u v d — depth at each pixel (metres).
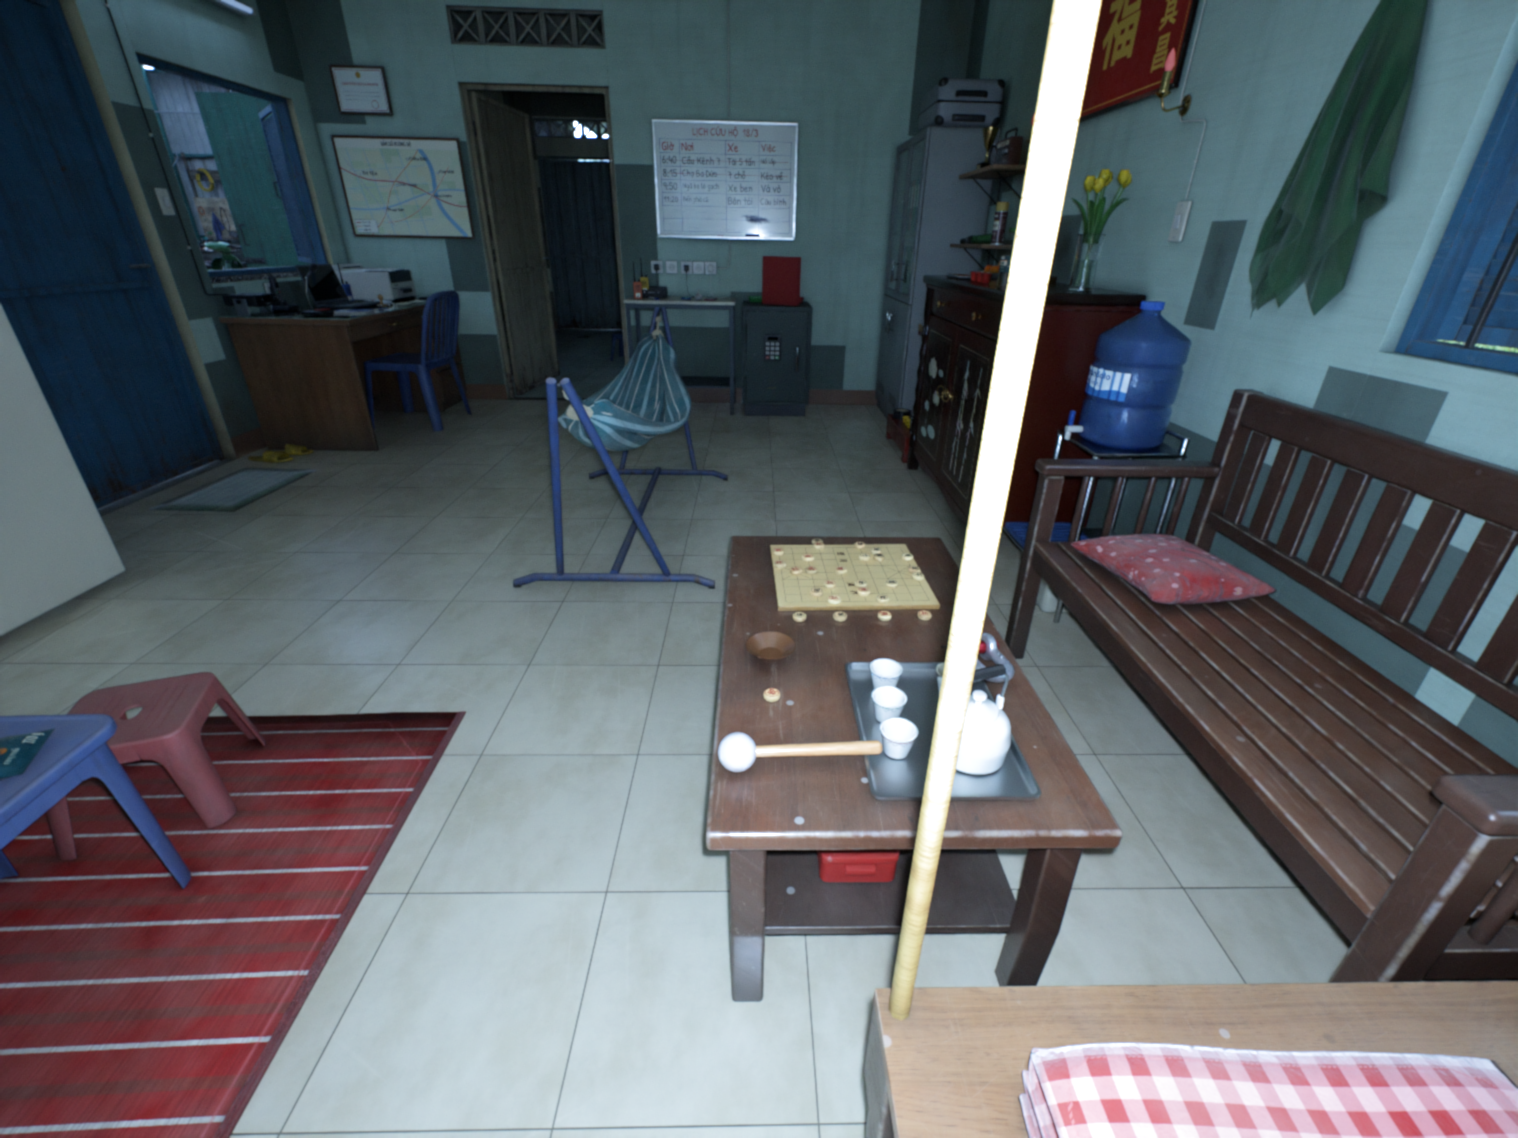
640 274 4.932
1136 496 2.419
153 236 3.300
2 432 2.054
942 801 0.558
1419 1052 0.681
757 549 1.776
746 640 1.372
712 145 4.568
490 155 4.807
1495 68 1.255
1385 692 1.305
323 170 4.557
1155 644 1.466
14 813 1.008
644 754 1.704
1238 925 1.306
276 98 4.155
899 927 1.130
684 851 1.437
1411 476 1.319
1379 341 1.482
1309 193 1.532
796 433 4.567
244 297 3.617
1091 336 2.428
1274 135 1.787
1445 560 1.337
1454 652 1.256
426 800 1.551
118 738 1.371
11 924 1.253
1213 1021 0.704
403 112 4.453
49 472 2.192
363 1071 1.049
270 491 3.331
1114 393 2.035
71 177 2.973
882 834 0.933
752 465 3.900
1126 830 1.513
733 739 1.014
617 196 4.702
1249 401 1.752
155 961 1.195
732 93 4.448
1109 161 2.621
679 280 4.957
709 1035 1.106
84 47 2.962
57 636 2.137
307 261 4.751
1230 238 1.950
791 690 1.223
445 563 2.664
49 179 2.880
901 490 3.559
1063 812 0.972
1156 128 2.315
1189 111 2.139
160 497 3.250
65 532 2.244
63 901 1.297
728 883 1.368
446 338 4.423
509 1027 1.111
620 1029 1.112
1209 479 1.896
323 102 4.418
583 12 4.252
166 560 2.638
